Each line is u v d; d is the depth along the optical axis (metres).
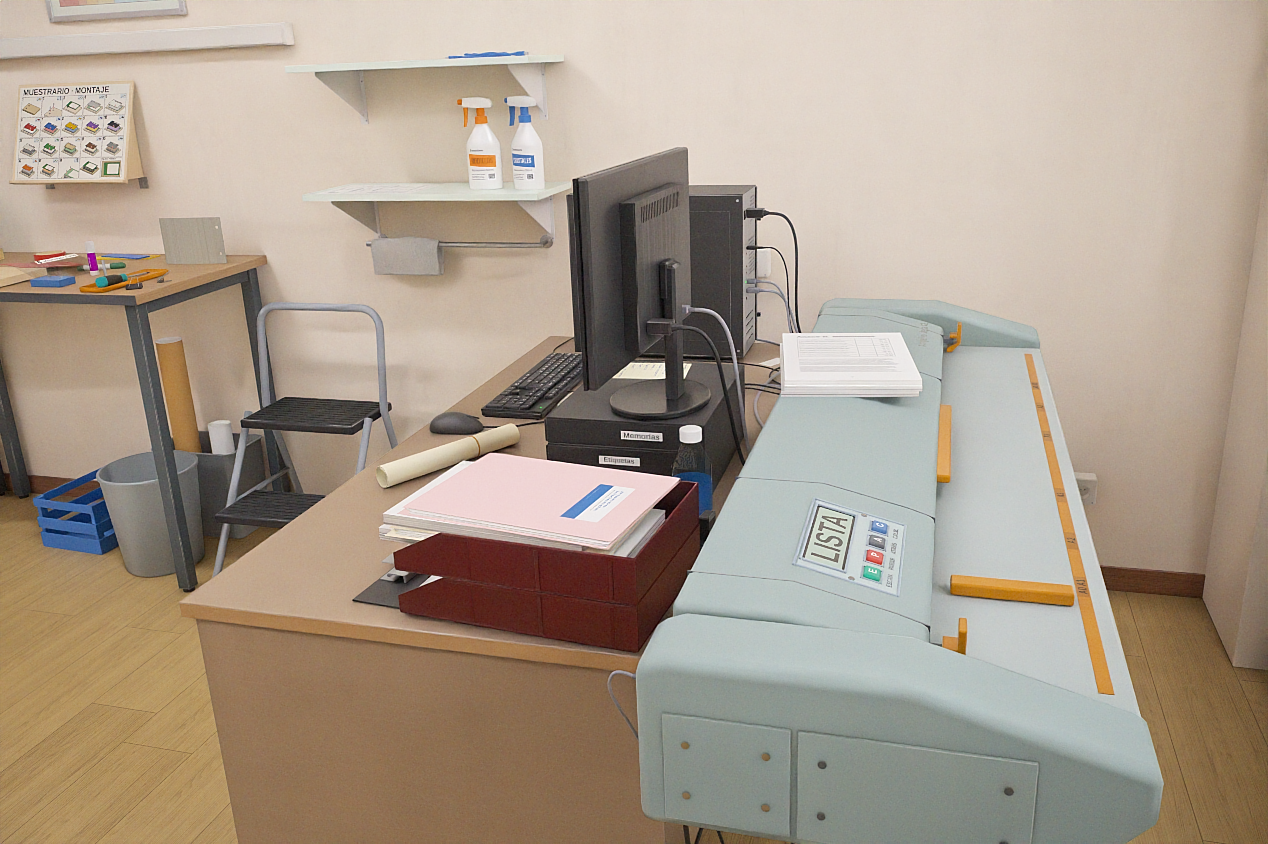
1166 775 2.207
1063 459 1.586
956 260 2.802
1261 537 2.461
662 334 1.693
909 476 1.415
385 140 3.148
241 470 3.475
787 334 1.952
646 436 1.747
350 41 3.081
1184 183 2.596
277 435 3.405
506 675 1.406
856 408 1.624
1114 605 2.876
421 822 1.532
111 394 3.741
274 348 3.489
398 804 1.534
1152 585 2.916
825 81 2.753
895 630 1.044
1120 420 2.814
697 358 2.616
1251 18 2.451
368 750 1.517
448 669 1.430
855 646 0.971
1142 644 2.686
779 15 2.734
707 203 2.470
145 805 2.246
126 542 3.236
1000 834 0.920
